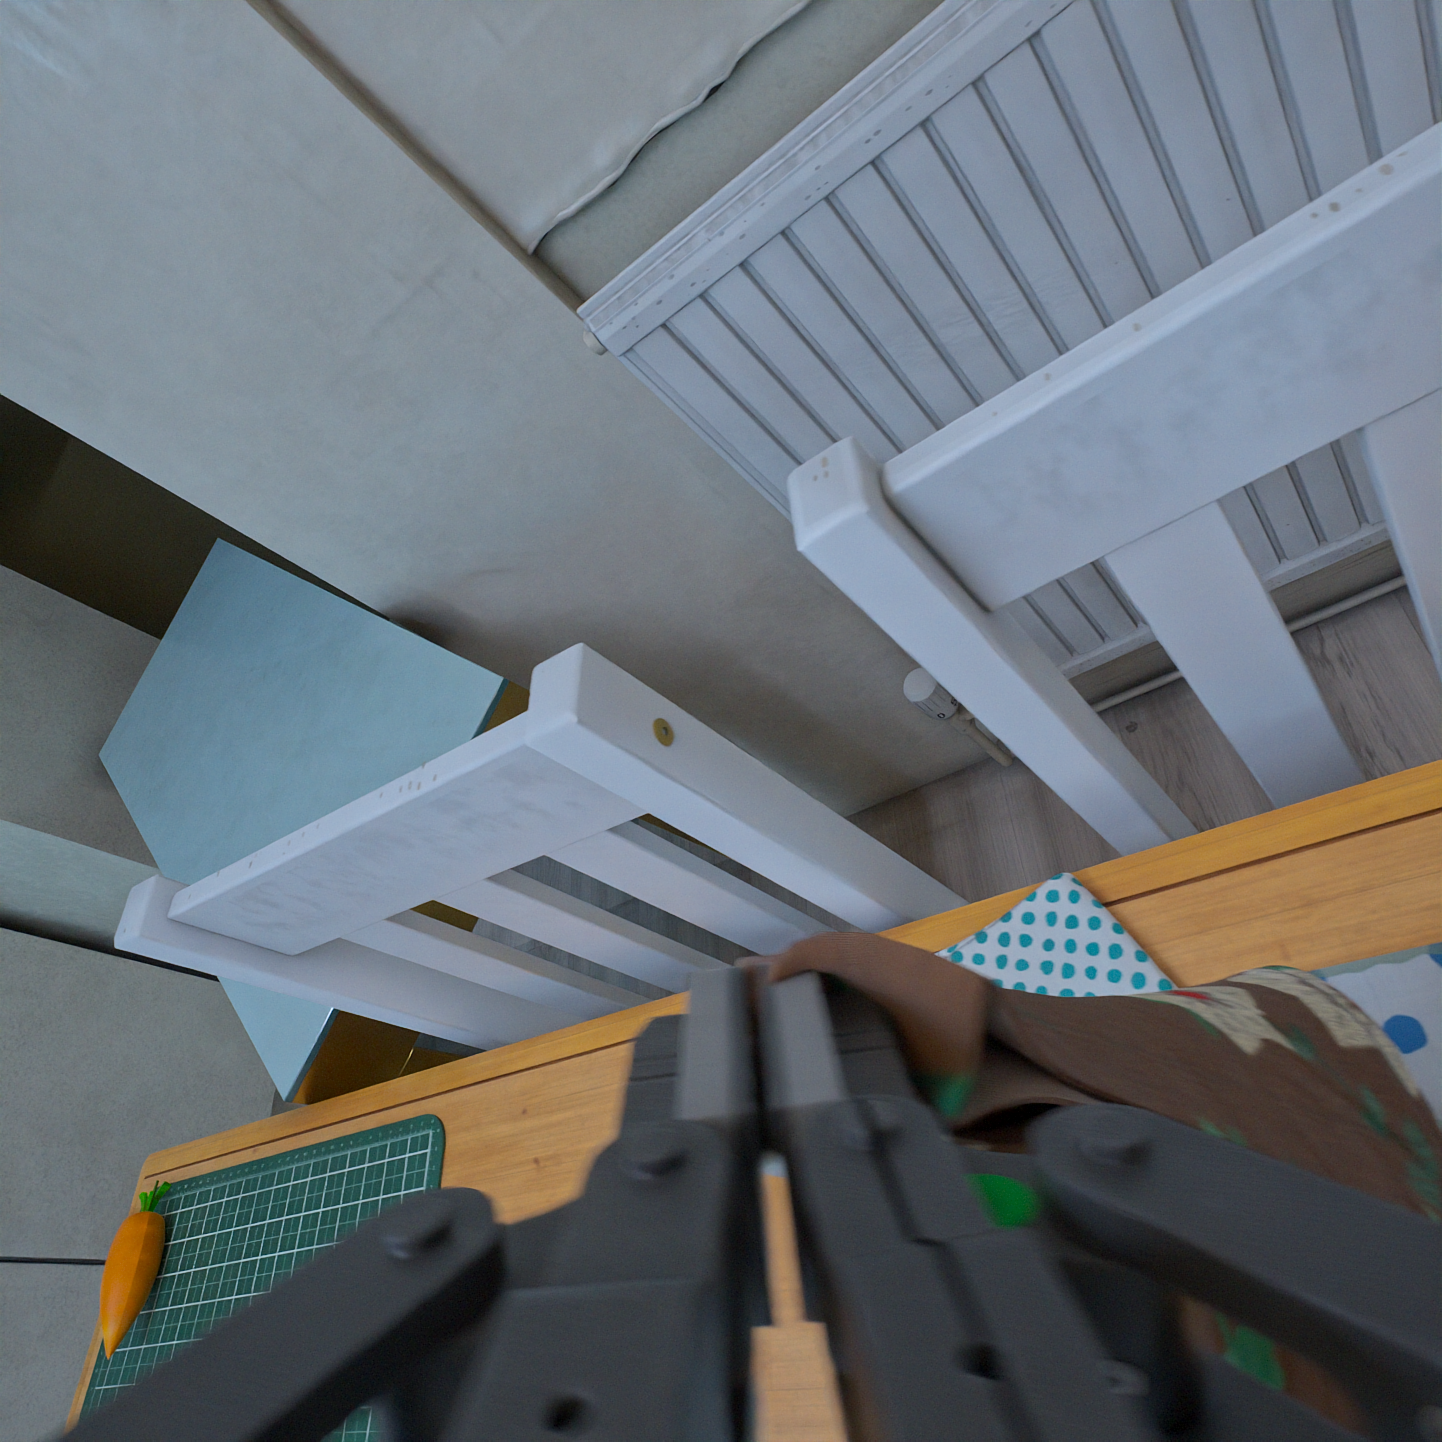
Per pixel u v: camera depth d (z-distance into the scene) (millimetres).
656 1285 62
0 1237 1585
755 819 495
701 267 735
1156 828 559
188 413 905
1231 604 433
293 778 1106
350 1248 77
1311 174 712
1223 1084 180
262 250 786
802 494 379
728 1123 91
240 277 803
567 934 652
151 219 762
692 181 790
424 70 708
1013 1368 52
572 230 817
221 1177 889
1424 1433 57
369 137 722
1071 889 499
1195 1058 183
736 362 805
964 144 675
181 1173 940
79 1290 1637
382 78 711
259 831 1112
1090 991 475
